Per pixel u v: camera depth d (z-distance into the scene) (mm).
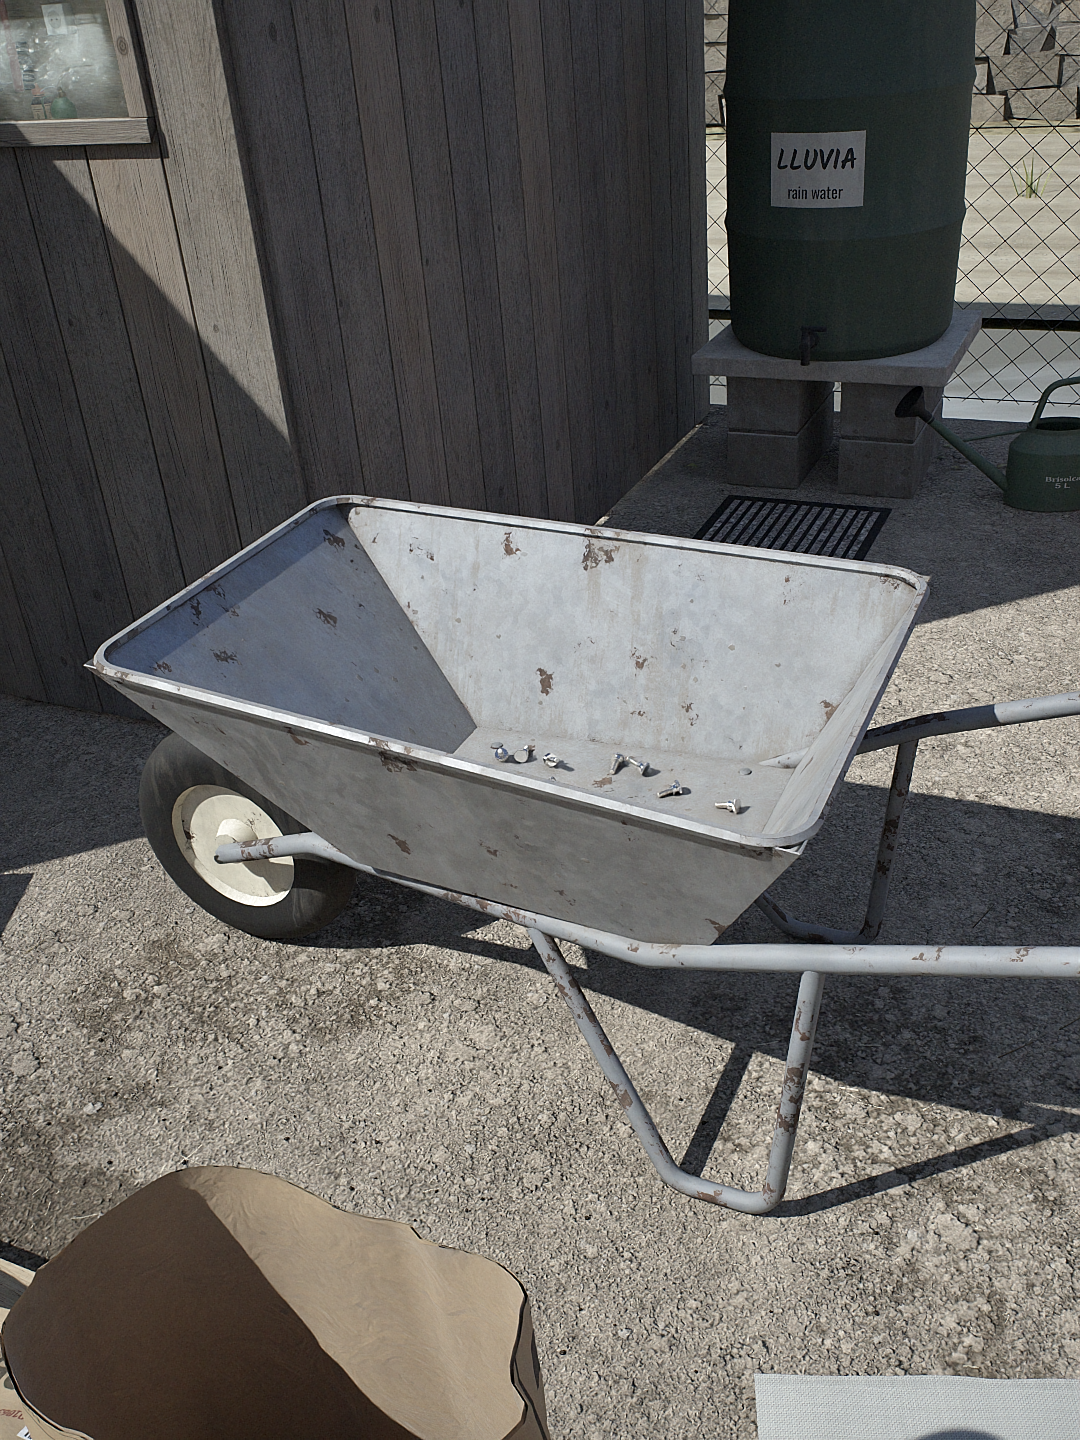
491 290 2708
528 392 2930
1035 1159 1620
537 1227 1591
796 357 3299
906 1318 1452
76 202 2142
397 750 1391
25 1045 1929
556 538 1872
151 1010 1973
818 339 3224
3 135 2118
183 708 1547
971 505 3360
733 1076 1773
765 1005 1883
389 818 1546
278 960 2049
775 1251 1537
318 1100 1793
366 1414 946
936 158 3055
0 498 2548
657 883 1391
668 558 1820
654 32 3269
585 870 1438
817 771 1514
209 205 2043
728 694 1817
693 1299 1492
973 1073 1745
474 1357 851
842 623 1751
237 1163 1710
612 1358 1438
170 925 2144
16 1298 1390
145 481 2374
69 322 2268
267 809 1917
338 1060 1855
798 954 1374
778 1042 1820
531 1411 732
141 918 2165
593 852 1397
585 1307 1494
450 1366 882
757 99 3051
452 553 1931
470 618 1935
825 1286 1493
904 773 1767
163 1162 1721
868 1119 1693
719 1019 1866
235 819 1989
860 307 3178
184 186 2045
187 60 1940
